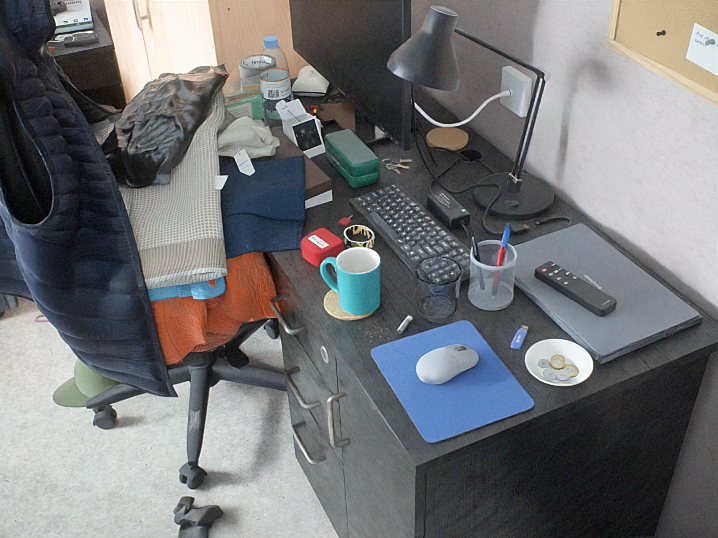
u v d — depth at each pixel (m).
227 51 2.386
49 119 1.508
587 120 1.637
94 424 2.260
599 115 1.599
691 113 1.377
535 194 1.743
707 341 1.395
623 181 1.590
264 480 2.120
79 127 1.594
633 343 1.370
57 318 1.617
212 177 1.693
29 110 1.474
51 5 3.429
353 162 1.796
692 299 1.508
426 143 1.803
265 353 2.499
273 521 2.020
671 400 1.478
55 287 1.583
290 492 2.087
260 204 1.680
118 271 1.602
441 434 1.250
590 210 1.715
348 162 1.802
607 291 1.477
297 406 1.895
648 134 1.488
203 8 2.309
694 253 1.468
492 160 1.901
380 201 1.744
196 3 2.320
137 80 2.882
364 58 1.809
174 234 1.627
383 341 1.426
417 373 1.333
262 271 1.699
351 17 1.809
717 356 1.490
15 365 2.496
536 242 1.603
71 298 1.605
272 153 1.848
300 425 1.861
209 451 2.203
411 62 1.437
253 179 1.775
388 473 1.386
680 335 1.410
